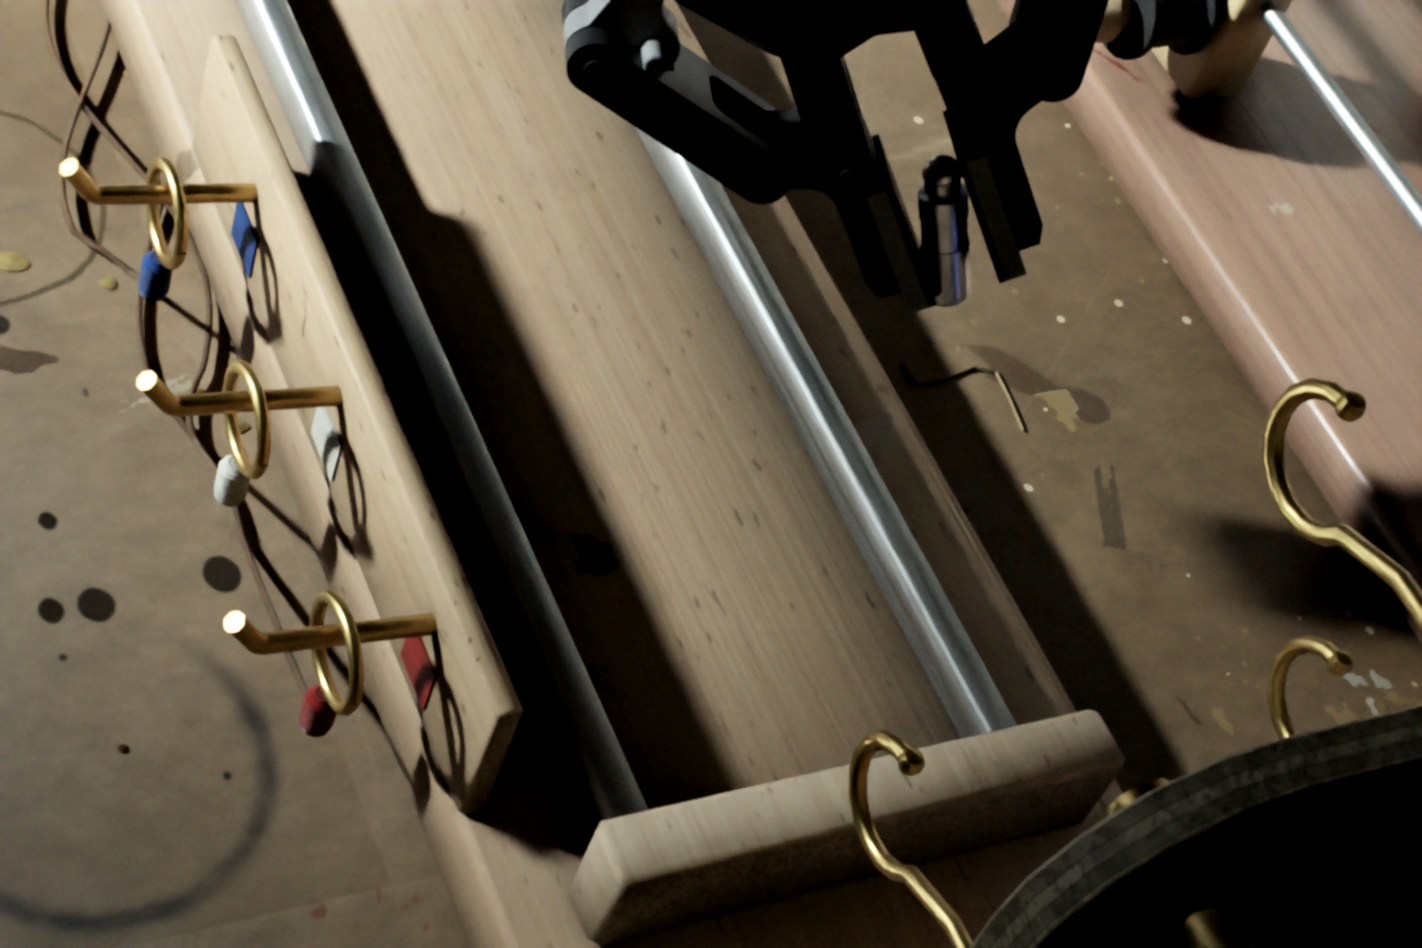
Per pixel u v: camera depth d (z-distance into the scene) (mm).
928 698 556
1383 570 362
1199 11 703
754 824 489
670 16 540
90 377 575
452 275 597
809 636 557
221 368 587
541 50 658
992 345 668
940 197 572
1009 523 628
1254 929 301
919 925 517
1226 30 708
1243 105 738
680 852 480
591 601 546
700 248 625
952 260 581
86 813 504
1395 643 640
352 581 539
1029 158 723
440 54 646
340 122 603
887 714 550
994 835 528
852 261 673
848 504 578
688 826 484
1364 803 311
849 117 545
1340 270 701
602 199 628
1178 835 296
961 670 547
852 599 568
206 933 495
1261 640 627
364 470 522
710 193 623
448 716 499
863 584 572
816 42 526
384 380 570
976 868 530
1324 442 660
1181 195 702
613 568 554
